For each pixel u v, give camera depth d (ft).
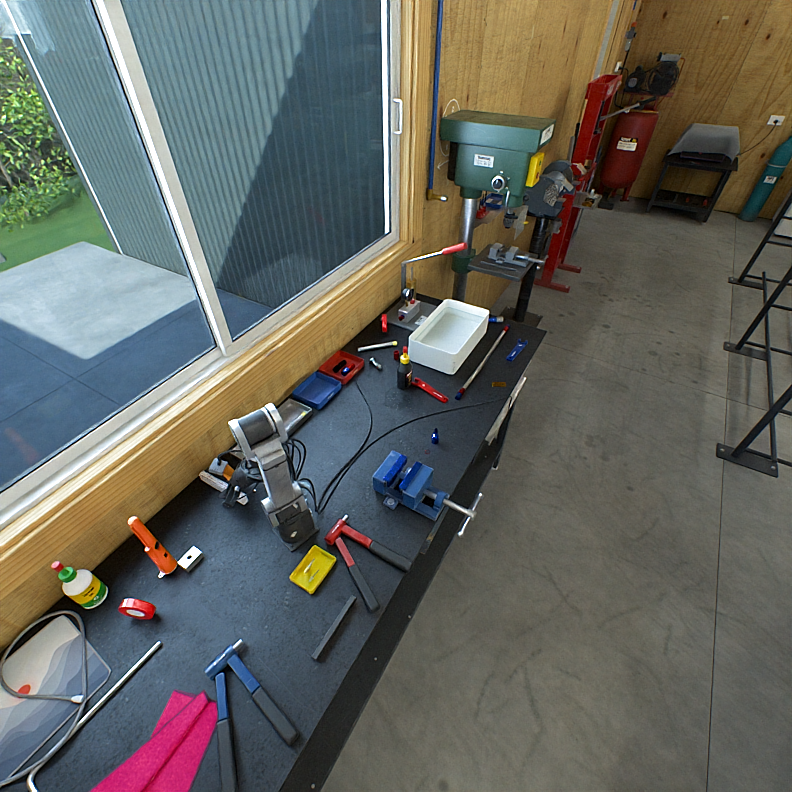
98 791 2.512
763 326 11.118
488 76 6.575
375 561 3.514
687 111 15.563
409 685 5.445
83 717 2.752
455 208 7.289
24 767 2.596
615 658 5.643
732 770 4.827
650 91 14.730
